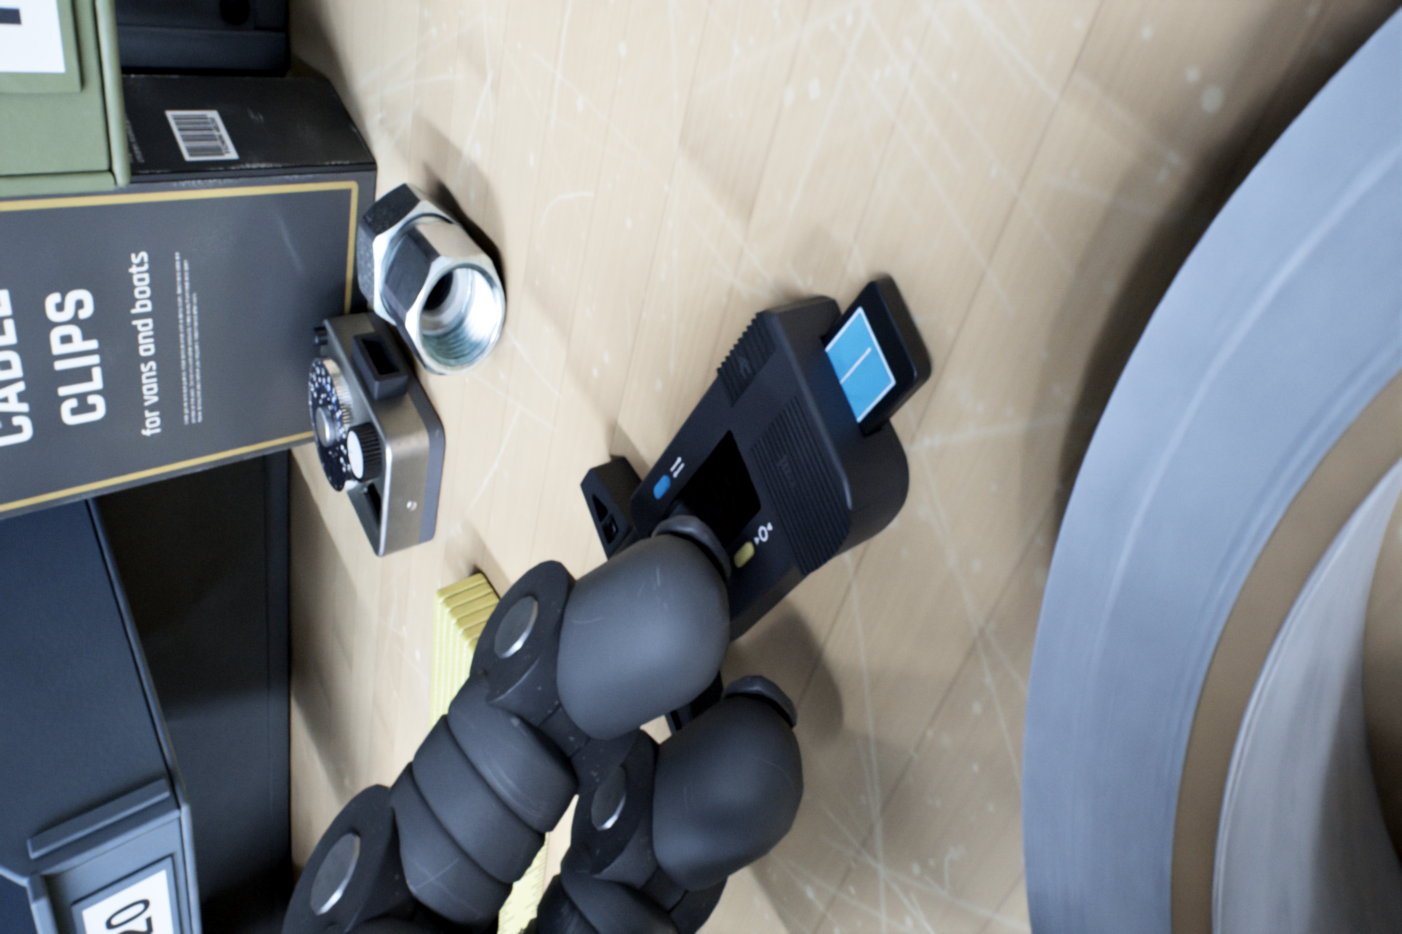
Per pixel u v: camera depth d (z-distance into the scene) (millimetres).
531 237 202
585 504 204
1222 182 93
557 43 182
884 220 127
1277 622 56
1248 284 54
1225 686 59
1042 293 110
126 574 364
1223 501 57
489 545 248
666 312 169
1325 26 84
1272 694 63
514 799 120
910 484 131
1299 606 58
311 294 271
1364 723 91
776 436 130
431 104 229
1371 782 90
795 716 135
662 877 131
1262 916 69
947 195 118
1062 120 105
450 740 122
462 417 247
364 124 265
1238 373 55
